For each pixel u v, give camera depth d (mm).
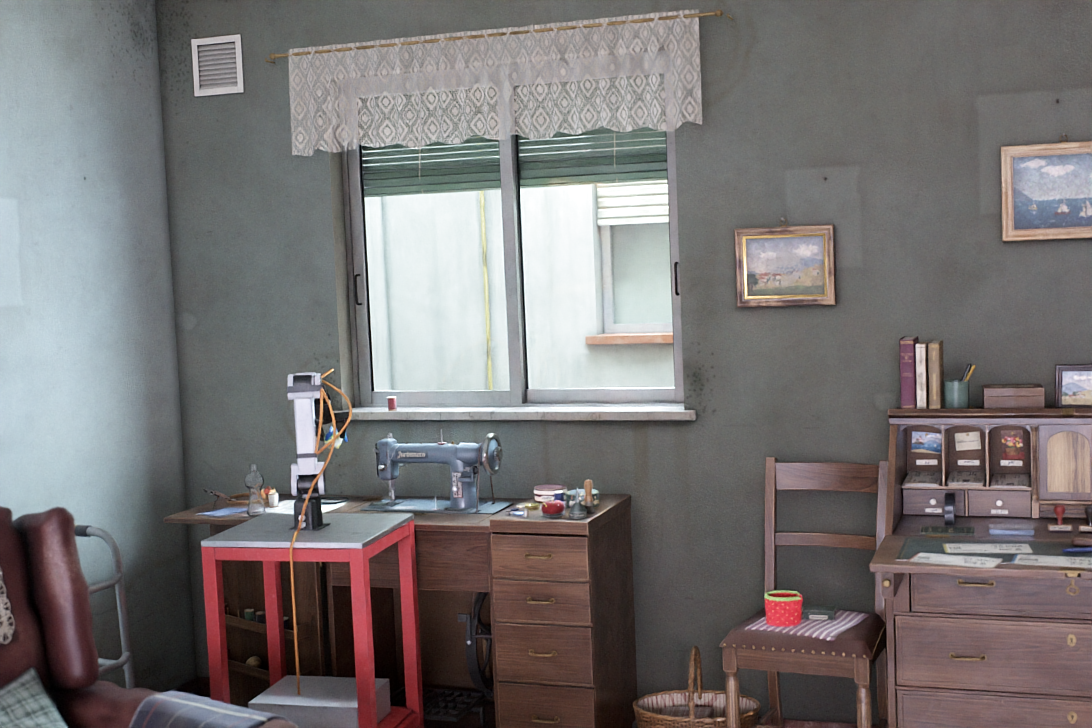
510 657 4182
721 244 4374
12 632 3081
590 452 4577
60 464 4464
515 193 4710
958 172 4122
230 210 4940
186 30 4934
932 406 4000
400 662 4803
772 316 4341
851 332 4266
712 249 4384
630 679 4463
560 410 4588
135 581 4821
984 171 4098
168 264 5024
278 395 4942
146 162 4909
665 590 4534
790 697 4429
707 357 4420
